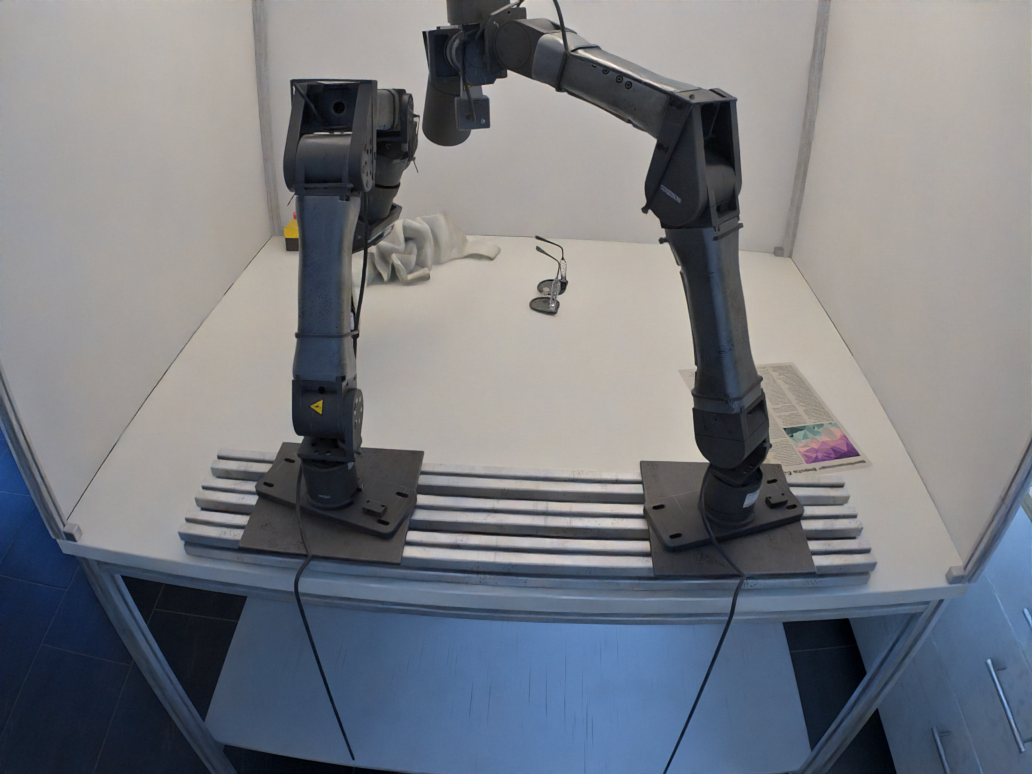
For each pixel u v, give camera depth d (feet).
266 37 4.361
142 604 5.437
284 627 4.566
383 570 2.534
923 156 3.040
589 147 4.787
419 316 4.168
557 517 2.674
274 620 4.608
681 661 4.461
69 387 2.684
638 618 2.635
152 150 3.233
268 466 2.842
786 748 3.850
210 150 3.931
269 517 2.574
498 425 3.345
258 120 4.625
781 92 4.472
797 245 4.963
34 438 2.422
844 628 5.498
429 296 4.376
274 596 2.659
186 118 3.555
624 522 2.658
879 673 2.953
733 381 2.320
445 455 3.156
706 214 2.122
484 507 2.710
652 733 4.002
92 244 2.791
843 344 4.075
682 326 4.167
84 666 4.794
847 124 3.959
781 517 2.606
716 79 4.461
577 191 4.972
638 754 3.878
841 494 2.786
